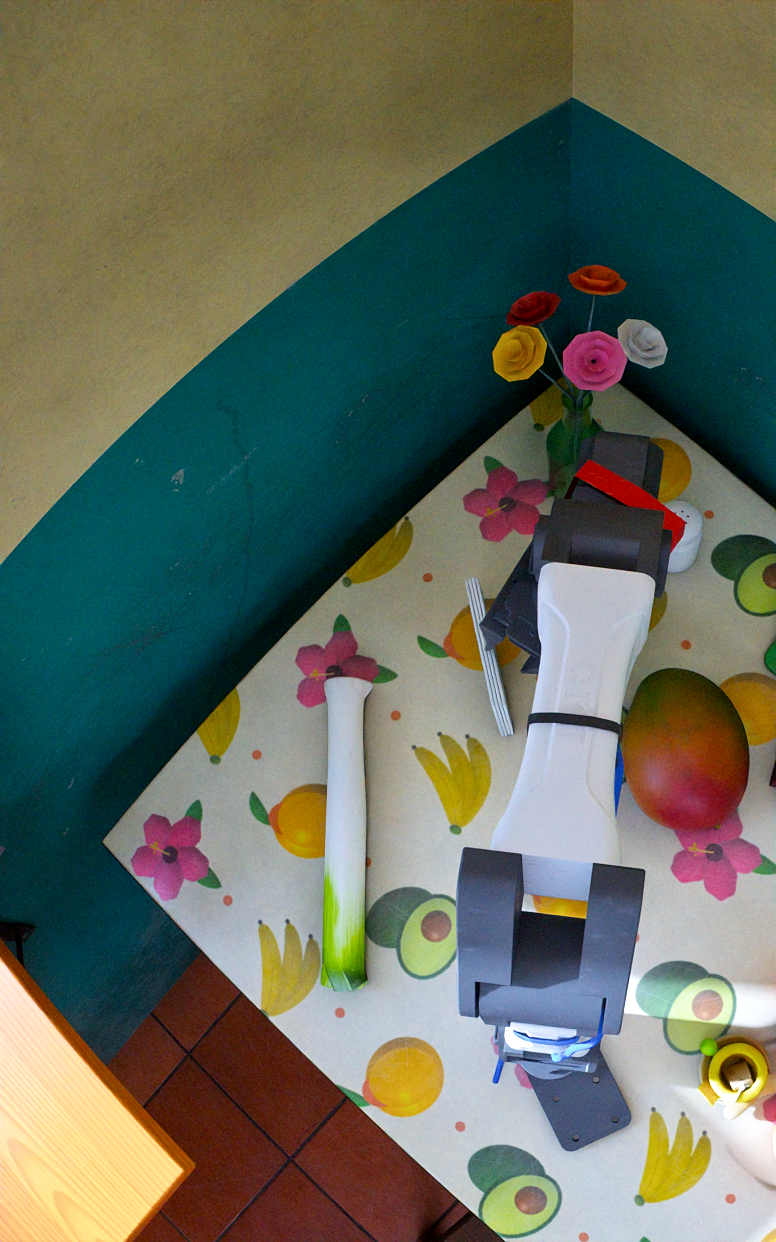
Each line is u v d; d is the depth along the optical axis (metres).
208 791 0.945
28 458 0.539
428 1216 1.678
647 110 0.604
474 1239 1.241
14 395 0.482
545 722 0.534
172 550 0.777
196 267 0.523
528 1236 0.949
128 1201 0.732
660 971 0.967
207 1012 1.666
